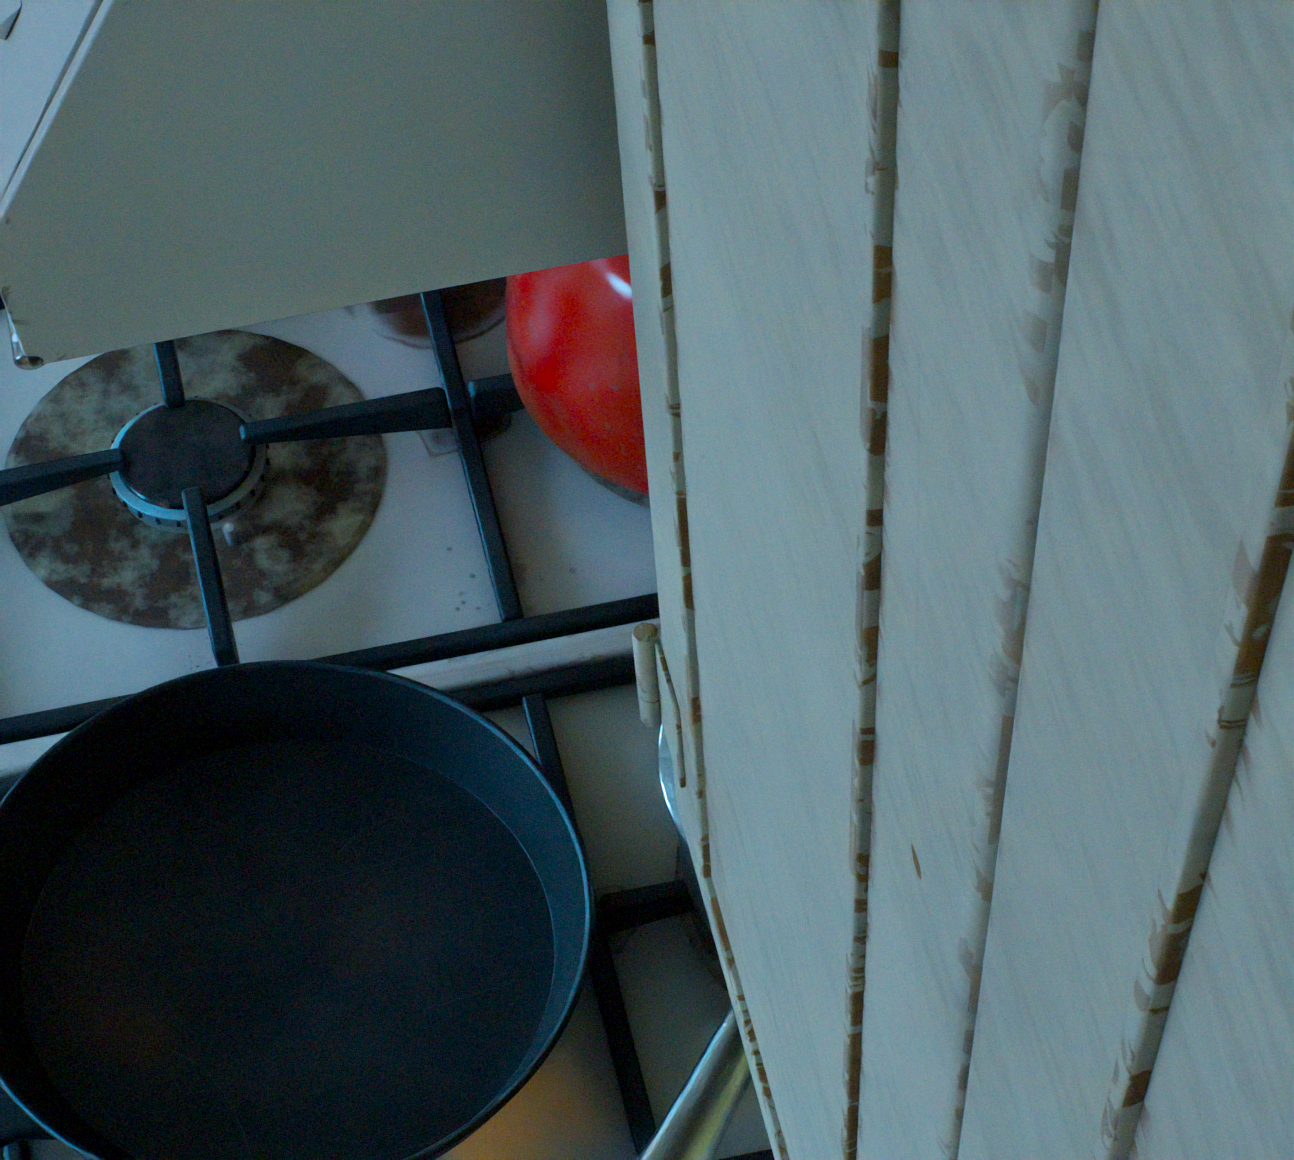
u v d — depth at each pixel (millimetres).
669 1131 1253
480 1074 1355
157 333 696
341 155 655
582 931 1342
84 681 1503
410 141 656
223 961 1387
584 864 1354
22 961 1390
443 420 1552
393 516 1541
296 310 699
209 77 626
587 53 643
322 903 1399
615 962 1420
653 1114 1383
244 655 1506
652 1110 1384
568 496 1543
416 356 1588
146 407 1579
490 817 1417
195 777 1433
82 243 663
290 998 1377
